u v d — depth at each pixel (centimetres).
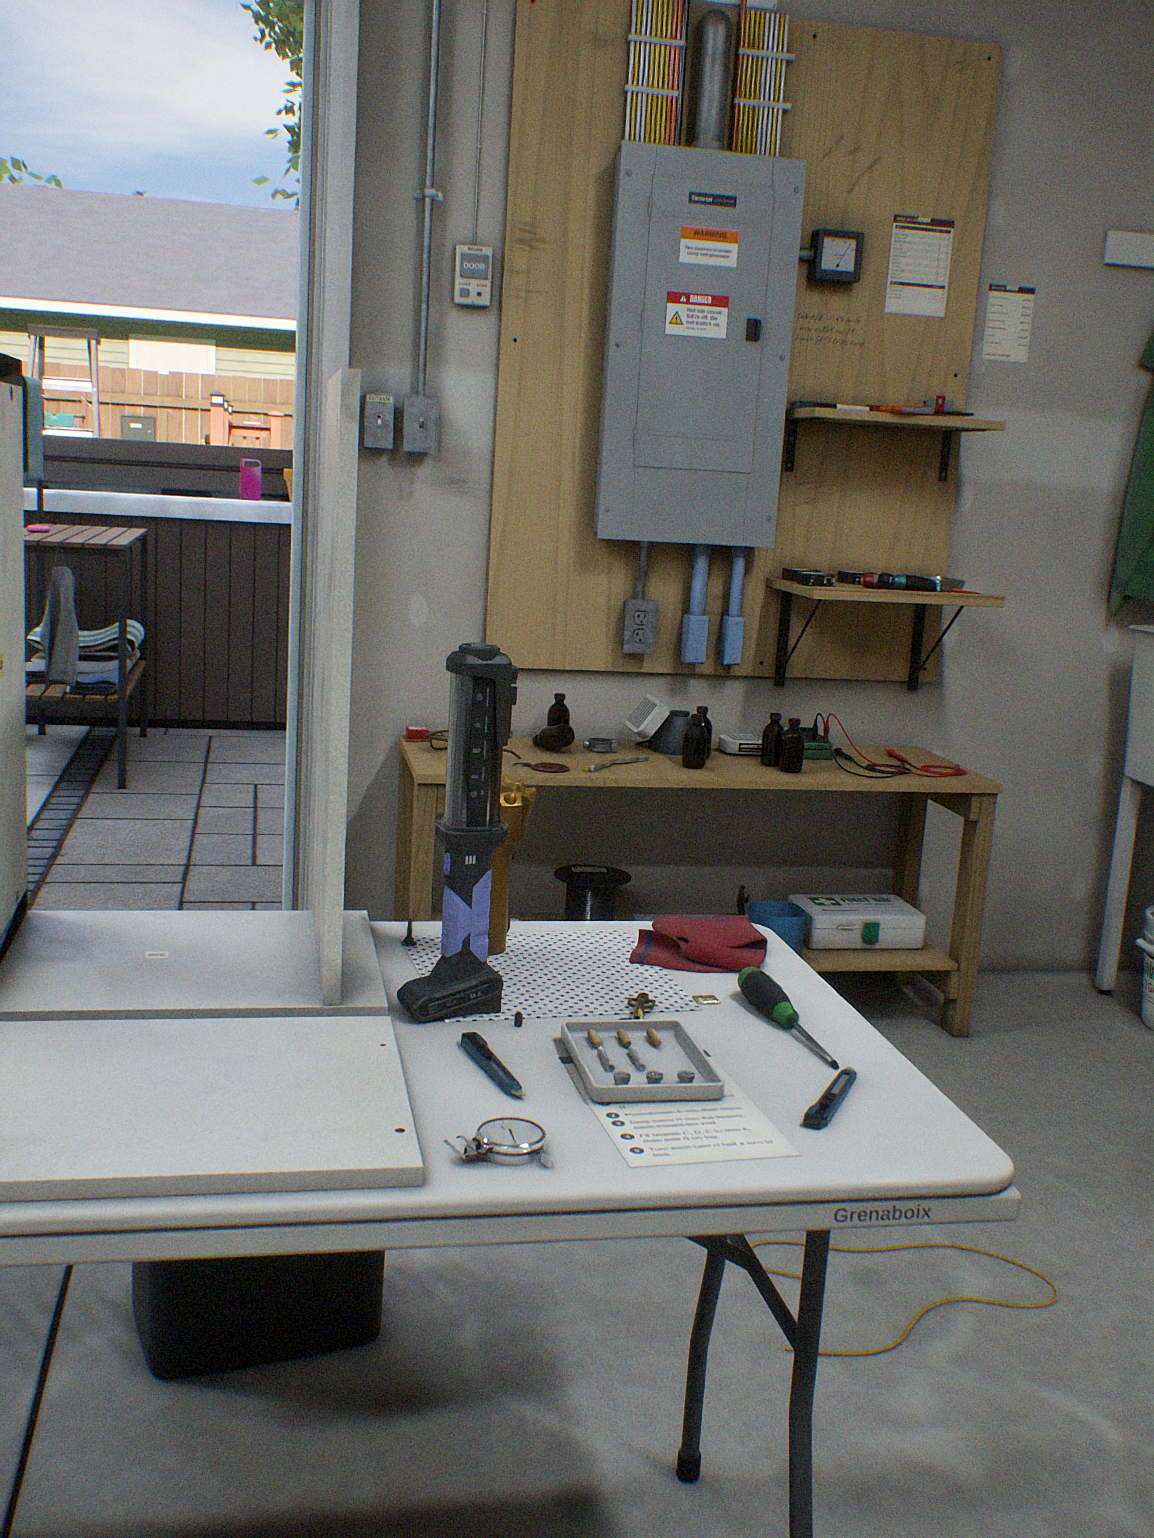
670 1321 206.6
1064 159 329.6
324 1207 105.8
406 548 318.2
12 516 146.0
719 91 303.1
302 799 321.3
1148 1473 180.6
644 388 309.4
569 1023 138.7
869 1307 213.2
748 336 311.1
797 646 338.1
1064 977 364.9
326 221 294.7
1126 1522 171.7
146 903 378.1
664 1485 173.1
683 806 342.3
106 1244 103.5
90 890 386.0
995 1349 204.7
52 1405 180.5
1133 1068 309.2
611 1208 110.3
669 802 341.5
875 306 326.0
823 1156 118.0
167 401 1470.5
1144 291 339.4
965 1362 201.2
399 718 325.3
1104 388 342.2
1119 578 345.5
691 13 306.1
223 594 602.9
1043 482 343.8
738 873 348.4
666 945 165.7
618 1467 175.7
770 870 349.8
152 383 1468.2
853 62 314.5
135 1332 196.3
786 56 309.6
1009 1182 117.7
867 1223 115.3
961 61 319.0
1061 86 326.1
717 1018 146.4
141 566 574.5
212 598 602.4
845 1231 234.4
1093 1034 327.3
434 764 294.1
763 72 309.7
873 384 329.4
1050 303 335.6
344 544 130.8
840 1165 116.6
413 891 290.3
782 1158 117.2
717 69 302.1
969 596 311.7
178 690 607.0
